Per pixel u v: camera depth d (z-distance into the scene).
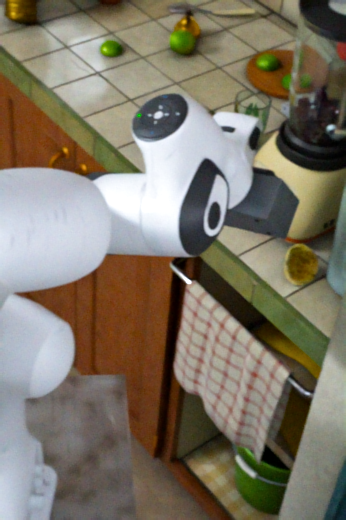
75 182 0.809
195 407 1.968
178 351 1.678
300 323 1.343
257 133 1.137
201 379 1.655
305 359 1.833
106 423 1.388
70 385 1.435
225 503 1.999
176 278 1.665
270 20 1.981
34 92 1.754
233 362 1.530
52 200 0.764
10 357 0.999
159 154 0.994
